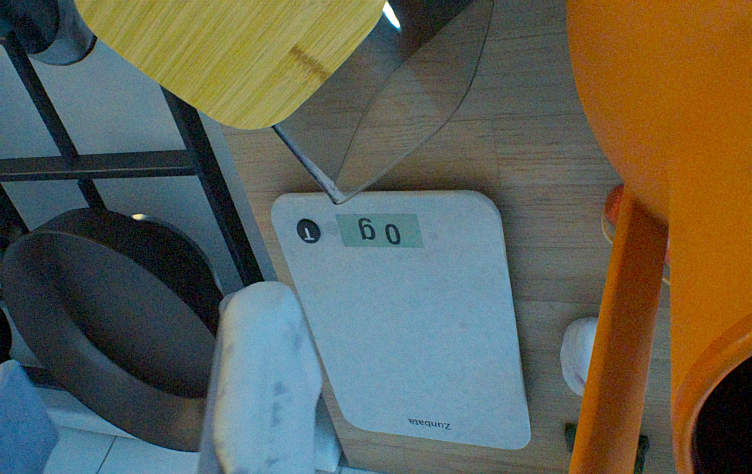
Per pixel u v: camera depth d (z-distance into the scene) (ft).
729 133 0.537
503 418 1.769
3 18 1.685
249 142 1.583
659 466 1.774
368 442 2.159
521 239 1.488
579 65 0.826
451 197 1.406
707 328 0.464
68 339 2.281
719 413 0.579
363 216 1.514
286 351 0.321
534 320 1.616
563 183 1.371
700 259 0.506
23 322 2.152
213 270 2.136
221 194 1.763
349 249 1.591
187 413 2.313
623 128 0.762
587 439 0.745
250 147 1.591
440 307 1.605
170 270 1.796
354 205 1.506
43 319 2.207
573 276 1.501
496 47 1.249
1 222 1.870
